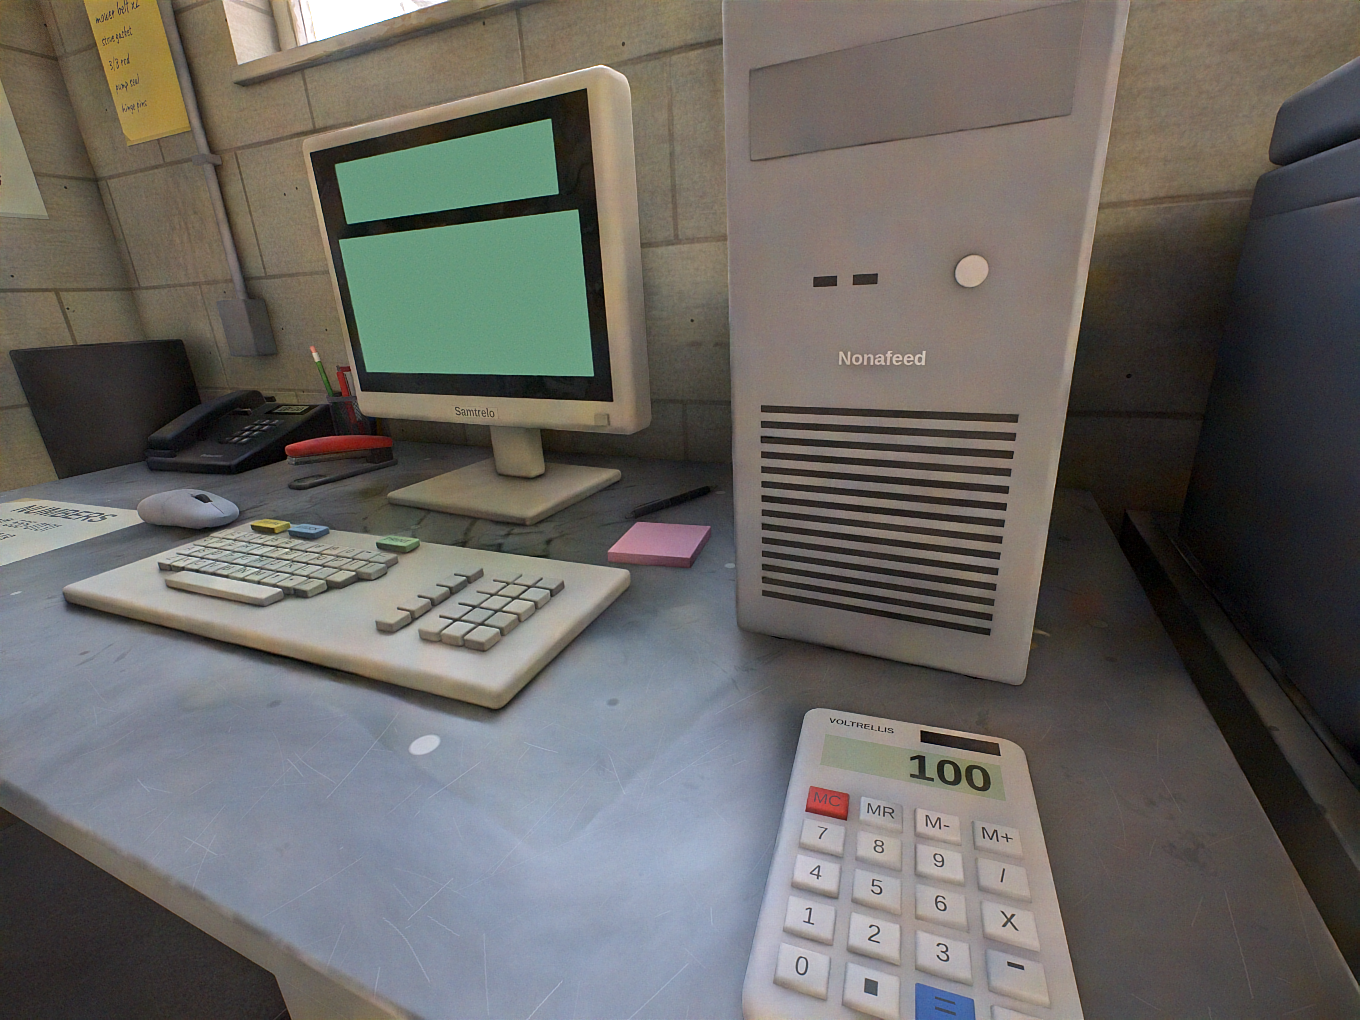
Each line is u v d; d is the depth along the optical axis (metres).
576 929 0.229
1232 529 0.455
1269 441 0.413
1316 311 0.373
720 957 0.217
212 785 0.308
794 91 0.292
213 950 0.503
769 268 0.324
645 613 0.455
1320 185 0.382
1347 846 0.270
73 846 0.298
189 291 1.201
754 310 0.334
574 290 0.585
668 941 0.223
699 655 0.399
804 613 0.379
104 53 1.087
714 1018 0.199
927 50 0.265
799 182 0.304
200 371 1.267
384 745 0.331
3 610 0.509
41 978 0.490
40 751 0.339
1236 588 0.439
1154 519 0.635
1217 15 0.526
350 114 0.918
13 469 1.140
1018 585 0.318
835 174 0.296
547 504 0.661
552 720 0.344
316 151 0.681
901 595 0.348
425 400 0.726
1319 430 0.357
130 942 0.515
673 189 0.759
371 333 0.730
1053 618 0.422
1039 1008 0.185
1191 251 0.581
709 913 0.233
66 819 0.292
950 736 0.289
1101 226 0.602
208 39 0.983
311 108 0.944
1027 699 0.342
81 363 1.024
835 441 0.336
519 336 0.632
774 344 0.335
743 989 0.197
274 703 0.371
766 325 0.334
